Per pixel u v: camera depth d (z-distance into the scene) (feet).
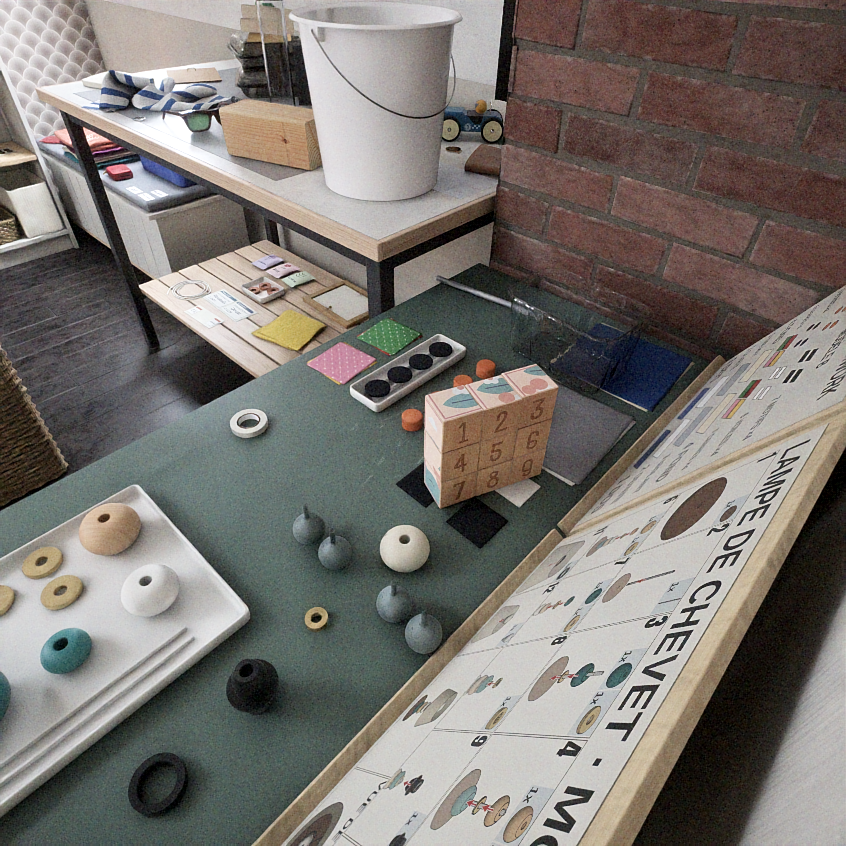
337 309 6.255
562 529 2.009
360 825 1.082
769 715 0.871
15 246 8.465
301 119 3.498
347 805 1.225
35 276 8.395
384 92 2.880
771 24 2.109
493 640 1.510
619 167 2.765
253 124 3.610
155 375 6.685
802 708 0.736
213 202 7.351
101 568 1.879
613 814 0.619
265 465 2.257
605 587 1.246
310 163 3.618
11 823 1.365
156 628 1.726
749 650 1.457
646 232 2.828
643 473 1.950
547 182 3.063
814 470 1.004
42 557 1.890
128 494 2.101
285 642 1.715
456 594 1.846
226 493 2.146
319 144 3.300
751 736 0.897
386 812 1.048
